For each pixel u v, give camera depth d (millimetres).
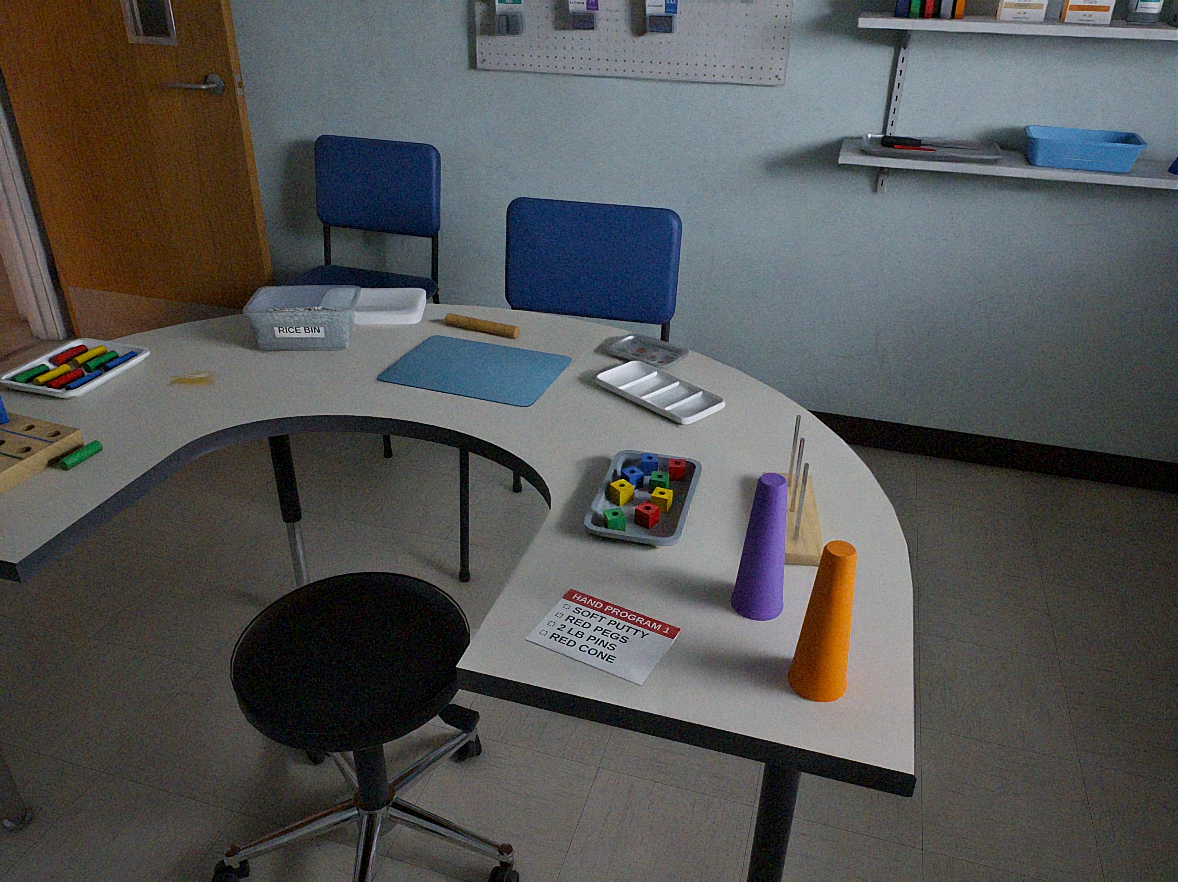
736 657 1023
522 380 1631
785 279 2779
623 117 2698
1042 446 2778
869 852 1651
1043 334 2632
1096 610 2251
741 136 2625
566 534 1225
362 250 3169
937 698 1985
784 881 1598
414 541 2463
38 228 3418
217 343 1763
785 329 2852
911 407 2849
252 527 2509
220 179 3041
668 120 2664
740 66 2518
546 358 1715
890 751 909
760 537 1035
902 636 1057
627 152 2742
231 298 3256
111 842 1647
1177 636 2172
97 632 2132
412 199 2865
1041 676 2048
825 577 911
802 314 2814
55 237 3364
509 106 2783
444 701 1349
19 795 1659
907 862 1634
